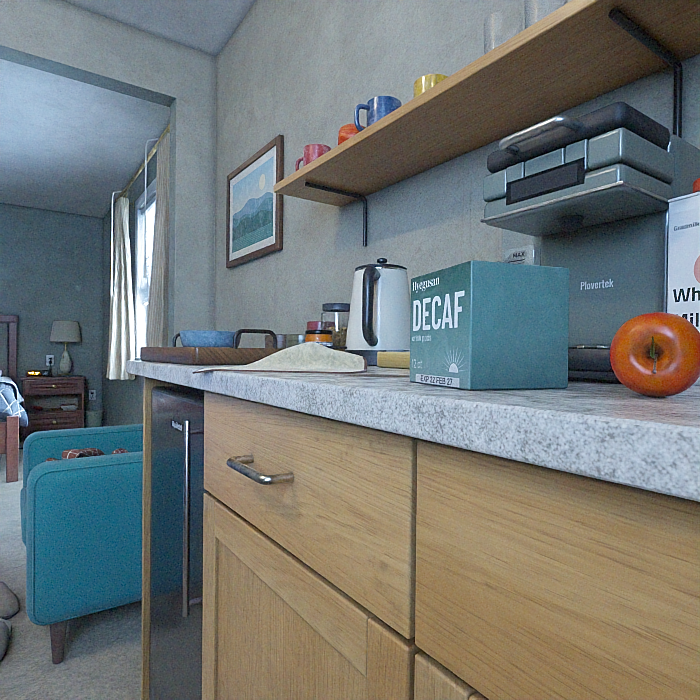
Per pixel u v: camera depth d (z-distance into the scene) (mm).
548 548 283
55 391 4998
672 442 213
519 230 651
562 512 276
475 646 327
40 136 3470
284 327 1864
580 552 267
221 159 2438
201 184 2471
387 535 404
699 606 221
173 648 1051
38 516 1374
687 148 568
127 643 1546
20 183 4472
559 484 278
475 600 327
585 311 639
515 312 402
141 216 4054
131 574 1505
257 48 2083
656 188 525
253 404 631
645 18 661
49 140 3536
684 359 325
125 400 4488
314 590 502
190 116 2435
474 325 389
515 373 403
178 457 1025
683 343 326
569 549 272
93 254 5582
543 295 411
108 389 5289
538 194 561
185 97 2419
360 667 435
